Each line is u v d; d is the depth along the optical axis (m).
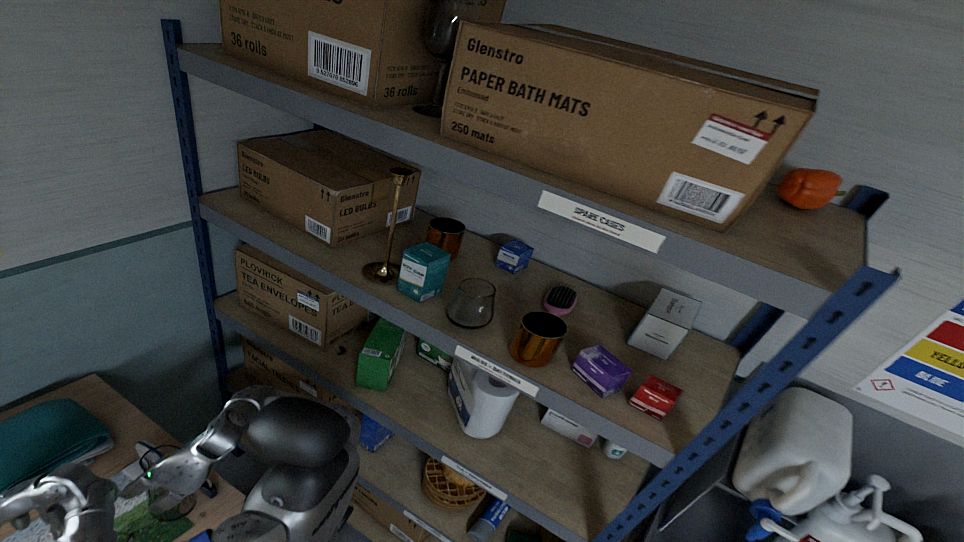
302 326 1.333
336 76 0.842
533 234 1.232
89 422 1.050
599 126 0.650
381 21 0.743
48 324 1.113
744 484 0.918
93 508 0.742
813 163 0.859
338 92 0.857
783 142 0.563
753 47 0.825
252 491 0.843
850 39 0.758
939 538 1.055
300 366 1.305
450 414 1.242
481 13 0.893
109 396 1.207
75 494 0.749
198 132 1.142
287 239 1.116
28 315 1.067
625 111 0.626
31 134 0.892
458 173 0.746
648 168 0.648
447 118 0.755
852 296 0.545
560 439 1.237
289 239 1.117
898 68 0.745
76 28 0.858
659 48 0.897
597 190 0.696
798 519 0.924
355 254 1.114
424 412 1.232
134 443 1.116
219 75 0.924
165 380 1.497
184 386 1.577
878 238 0.861
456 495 1.342
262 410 0.773
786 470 0.856
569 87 0.644
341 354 1.349
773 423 0.934
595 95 0.633
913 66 0.736
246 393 0.996
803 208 0.784
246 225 1.134
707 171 0.616
